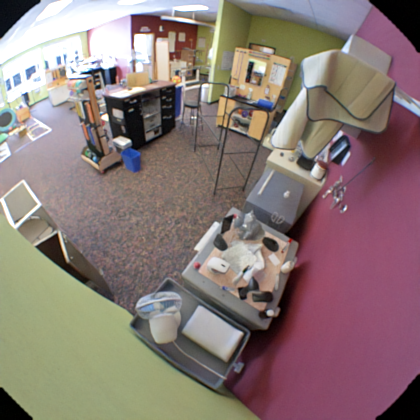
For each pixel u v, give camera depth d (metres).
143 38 8.535
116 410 0.125
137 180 2.609
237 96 3.528
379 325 0.275
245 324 0.862
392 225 0.411
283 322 0.856
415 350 0.109
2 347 0.064
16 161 2.774
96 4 2.079
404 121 0.434
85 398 0.108
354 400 0.167
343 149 1.184
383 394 0.101
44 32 2.575
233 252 0.976
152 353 0.605
